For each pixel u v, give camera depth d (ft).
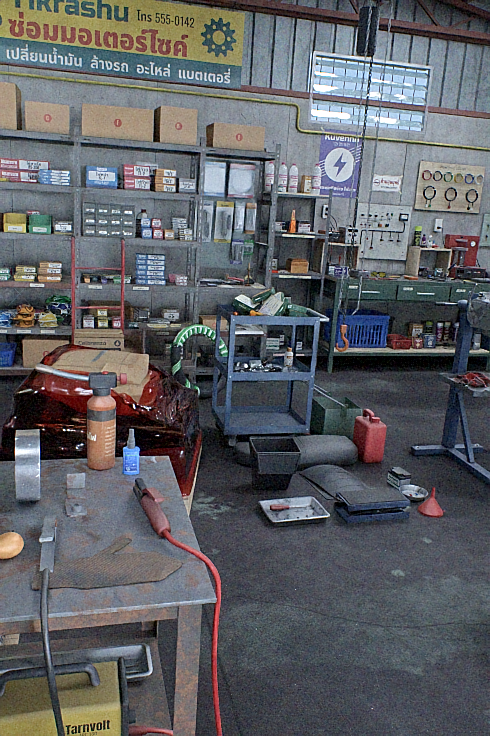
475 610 7.965
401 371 19.900
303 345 20.524
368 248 20.628
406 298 19.084
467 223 21.354
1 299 18.419
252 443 10.722
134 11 17.310
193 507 10.165
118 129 15.171
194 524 9.632
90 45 17.263
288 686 6.496
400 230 20.733
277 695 6.367
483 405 16.819
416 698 6.448
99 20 17.161
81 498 4.475
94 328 16.212
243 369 12.867
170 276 16.912
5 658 5.081
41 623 3.191
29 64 17.038
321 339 20.573
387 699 6.409
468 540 9.691
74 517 4.240
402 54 19.545
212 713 6.089
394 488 10.607
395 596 8.148
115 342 14.791
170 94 18.081
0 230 15.216
